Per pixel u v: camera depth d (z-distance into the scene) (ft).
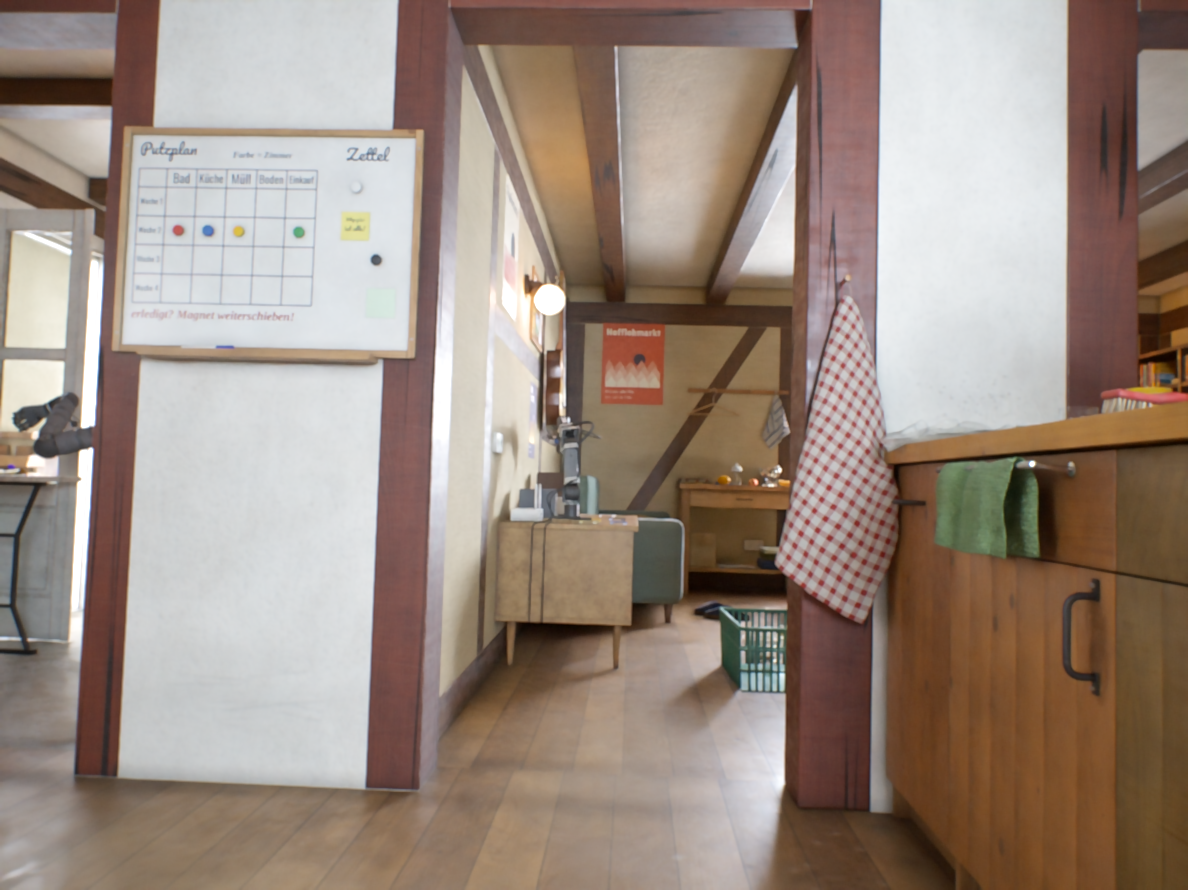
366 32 7.597
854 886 5.739
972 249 7.281
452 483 9.074
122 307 7.515
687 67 11.131
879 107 7.399
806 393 7.283
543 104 12.341
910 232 7.310
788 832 6.614
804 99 7.648
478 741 8.702
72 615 15.531
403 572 7.345
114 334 7.491
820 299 7.314
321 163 7.515
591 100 11.124
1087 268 7.233
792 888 5.683
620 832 6.520
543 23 7.795
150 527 7.461
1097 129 7.286
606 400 23.155
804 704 7.155
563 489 12.791
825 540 6.925
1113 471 3.828
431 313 7.444
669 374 23.122
